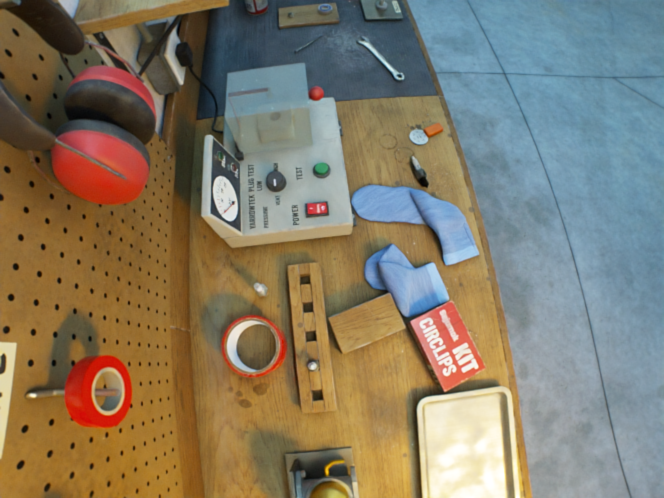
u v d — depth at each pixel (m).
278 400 0.600
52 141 0.202
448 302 0.616
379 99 0.795
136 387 0.380
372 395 0.602
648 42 2.118
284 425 0.587
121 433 0.329
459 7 2.180
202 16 0.841
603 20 2.186
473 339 0.630
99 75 0.251
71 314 0.287
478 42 2.061
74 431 0.261
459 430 0.576
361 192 0.711
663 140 1.842
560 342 1.481
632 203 1.702
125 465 0.321
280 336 0.582
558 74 1.991
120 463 0.314
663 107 1.926
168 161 0.561
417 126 0.771
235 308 0.651
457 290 0.658
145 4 0.366
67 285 0.286
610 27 2.163
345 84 0.810
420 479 0.554
